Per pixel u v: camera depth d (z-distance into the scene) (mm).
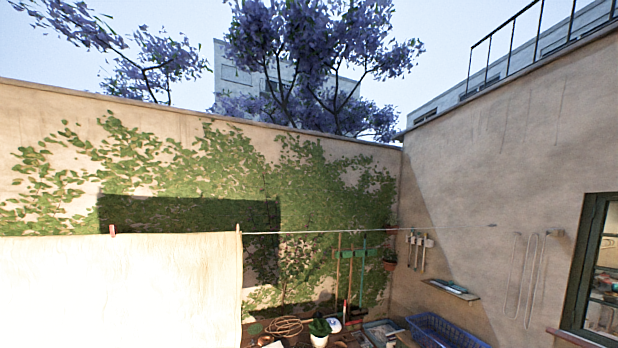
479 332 1263
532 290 1025
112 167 1161
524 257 1056
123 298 568
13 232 1046
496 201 1180
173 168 1268
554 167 954
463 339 1287
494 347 1184
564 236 921
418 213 1739
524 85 1062
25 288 494
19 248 471
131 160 1189
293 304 1690
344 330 1229
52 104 1048
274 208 1532
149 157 1217
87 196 1140
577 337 882
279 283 1619
